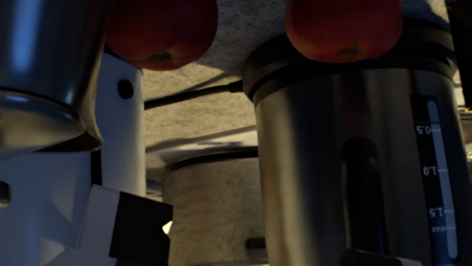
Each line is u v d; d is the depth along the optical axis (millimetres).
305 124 461
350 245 373
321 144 451
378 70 454
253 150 823
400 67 457
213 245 781
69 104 231
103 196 114
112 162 427
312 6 350
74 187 392
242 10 436
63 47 224
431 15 467
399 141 441
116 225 110
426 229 428
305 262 445
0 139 225
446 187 442
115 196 115
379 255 126
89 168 407
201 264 782
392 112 447
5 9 206
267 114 493
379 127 443
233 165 800
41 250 363
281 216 466
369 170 385
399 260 126
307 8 352
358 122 446
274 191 477
